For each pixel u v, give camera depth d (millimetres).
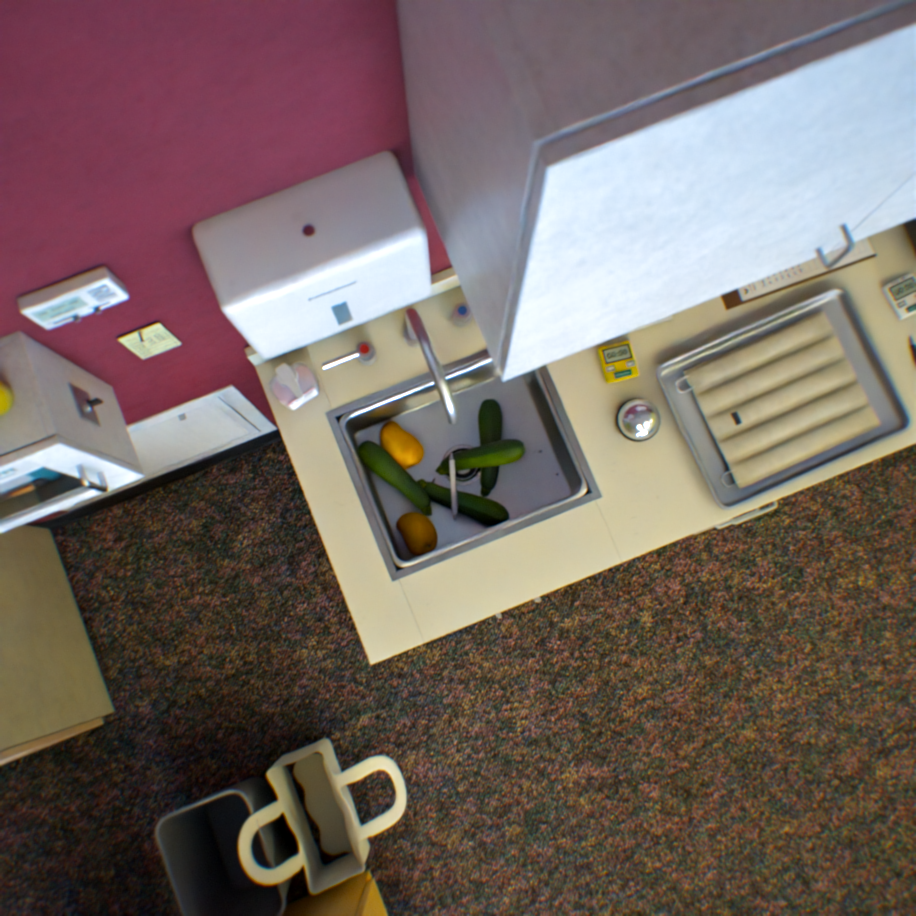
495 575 2073
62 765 2868
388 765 2699
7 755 2189
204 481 2965
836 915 2808
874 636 2901
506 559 2077
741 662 2894
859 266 2150
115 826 2846
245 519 2951
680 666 2893
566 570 2074
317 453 2106
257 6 1028
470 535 2253
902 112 982
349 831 2622
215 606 2921
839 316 2134
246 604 2921
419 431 2283
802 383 2095
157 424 2351
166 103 1129
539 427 2283
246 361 2156
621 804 2847
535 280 1049
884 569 2924
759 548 2934
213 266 1434
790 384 2097
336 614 2916
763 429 2083
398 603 2067
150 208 1346
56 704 2526
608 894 2818
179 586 2928
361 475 2100
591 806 2847
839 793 2848
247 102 1191
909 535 2936
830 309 2136
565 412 2113
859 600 2914
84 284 1445
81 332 1658
